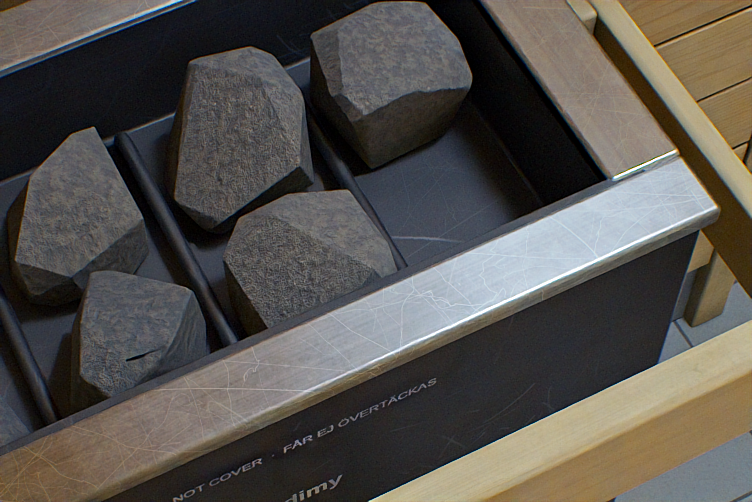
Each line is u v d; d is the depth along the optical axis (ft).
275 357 2.196
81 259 2.433
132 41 2.529
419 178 2.642
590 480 1.868
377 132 2.557
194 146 2.519
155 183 2.593
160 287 2.328
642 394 1.805
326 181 2.642
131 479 2.119
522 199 2.618
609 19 3.278
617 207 2.309
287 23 2.672
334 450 2.377
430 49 2.536
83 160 2.465
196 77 2.503
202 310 2.523
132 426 2.147
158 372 2.267
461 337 2.247
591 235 2.286
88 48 2.495
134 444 2.134
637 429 1.805
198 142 2.515
